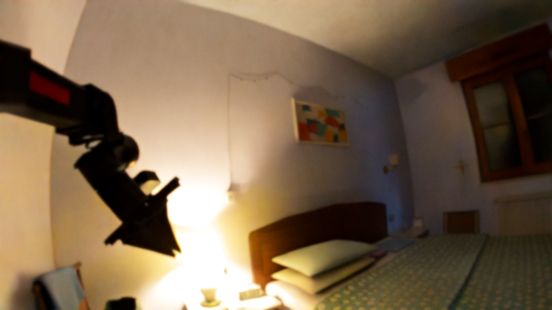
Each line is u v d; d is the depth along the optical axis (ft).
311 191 6.272
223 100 5.241
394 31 6.814
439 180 8.783
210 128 4.956
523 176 5.838
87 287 2.980
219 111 5.141
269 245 5.020
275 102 6.089
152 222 0.902
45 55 2.326
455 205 8.087
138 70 4.192
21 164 1.957
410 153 10.044
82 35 3.495
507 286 2.201
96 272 3.151
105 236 3.397
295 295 3.986
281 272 4.761
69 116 0.628
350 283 3.729
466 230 7.438
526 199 5.330
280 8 5.781
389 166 8.877
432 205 9.011
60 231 2.917
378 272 4.064
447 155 8.481
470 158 7.596
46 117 0.551
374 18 6.213
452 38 6.797
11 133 1.681
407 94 10.069
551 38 4.068
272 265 4.969
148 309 3.524
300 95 6.657
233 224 4.883
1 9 0.986
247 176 5.275
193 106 4.806
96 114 0.780
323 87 7.319
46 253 2.463
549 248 2.544
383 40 7.396
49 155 2.953
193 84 4.874
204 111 4.935
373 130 8.597
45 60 2.365
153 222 0.904
